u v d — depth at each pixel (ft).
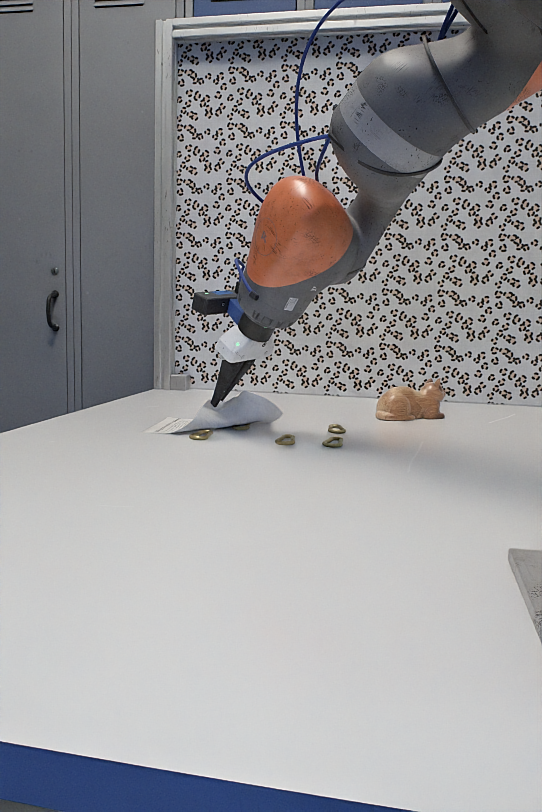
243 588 1.525
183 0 5.385
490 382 4.860
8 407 6.120
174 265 5.181
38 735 0.978
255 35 4.819
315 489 2.400
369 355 5.007
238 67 4.920
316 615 1.399
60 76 5.633
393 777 0.910
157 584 1.534
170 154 4.976
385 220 2.915
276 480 2.513
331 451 3.068
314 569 1.650
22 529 1.882
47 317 5.786
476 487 2.488
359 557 1.740
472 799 0.871
